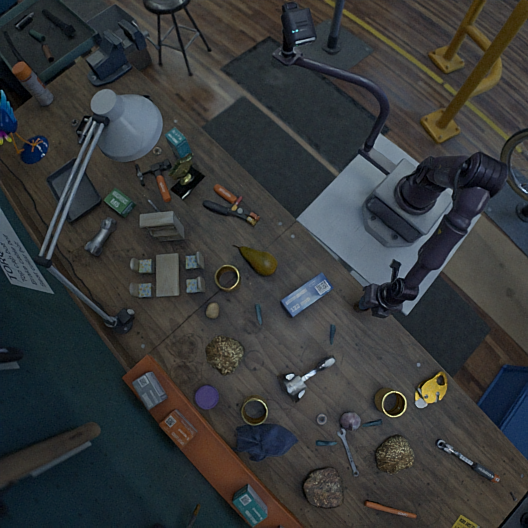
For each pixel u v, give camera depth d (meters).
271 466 0.897
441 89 2.267
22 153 1.152
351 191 1.159
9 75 2.003
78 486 0.420
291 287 1.024
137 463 0.591
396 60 2.337
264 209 1.088
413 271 0.686
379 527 0.842
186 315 1.009
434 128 2.145
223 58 2.361
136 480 0.545
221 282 1.032
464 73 2.309
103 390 0.702
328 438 0.913
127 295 1.027
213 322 1.002
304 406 0.937
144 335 0.996
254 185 1.110
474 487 0.858
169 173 0.957
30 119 1.210
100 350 0.844
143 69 2.357
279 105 2.236
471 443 0.892
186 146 1.067
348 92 2.262
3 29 1.496
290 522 0.733
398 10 2.485
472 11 1.846
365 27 2.428
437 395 0.910
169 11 1.820
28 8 1.529
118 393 0.750
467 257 1.946
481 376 1.774
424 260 0.640
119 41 1.136
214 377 0.962
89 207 1.072
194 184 1.106
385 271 1.086
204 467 0.771
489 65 1.542
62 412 0.523
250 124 2.201
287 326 0.995
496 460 0.874
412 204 0.917
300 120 2.201
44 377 0.553
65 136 1.181
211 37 2.421
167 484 0.614
